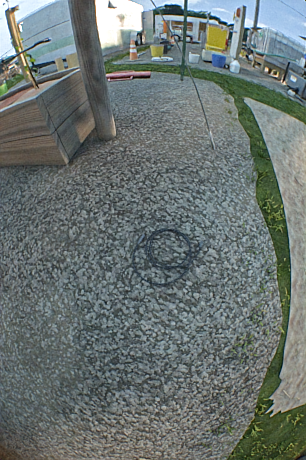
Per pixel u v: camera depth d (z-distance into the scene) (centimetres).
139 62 188.4
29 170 78.0
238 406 31.9
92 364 41.8
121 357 43.1
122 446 25.7
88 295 51.4
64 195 68.4
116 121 92.1
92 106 64.0
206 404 34.2
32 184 73.0
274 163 75.8
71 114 66.2
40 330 45.7
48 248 58.4
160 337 45.6
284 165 75.7
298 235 57.4
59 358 41.9
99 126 75.0
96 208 64.9
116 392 37.6
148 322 47.7
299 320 42.9
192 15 2355.2
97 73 48.3
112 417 32.8
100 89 56.0
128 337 45.8
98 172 73.0
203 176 70.3
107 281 53.3
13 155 72.7
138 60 196.4
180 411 33.7
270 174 72.3
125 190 67.9
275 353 39.4
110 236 59.8
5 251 58.2
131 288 52.2
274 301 47.5
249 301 48.5
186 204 64.4
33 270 54.8
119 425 31.1
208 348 43.2
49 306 49.5
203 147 79.0
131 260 56.0
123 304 50.2
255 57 238.9
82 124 78.0
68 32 167.8
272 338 41.9
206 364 41.0
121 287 52.4
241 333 44.3
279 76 219.7
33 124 52.9
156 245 58.0
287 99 147.4
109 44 277.3
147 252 57.0
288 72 181.9
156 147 79.0
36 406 31.2
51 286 52.5
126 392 37.7
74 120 70.1
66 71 62.4
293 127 100.8
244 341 43.0
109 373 40.6
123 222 61.9
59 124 60.9
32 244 59.3
